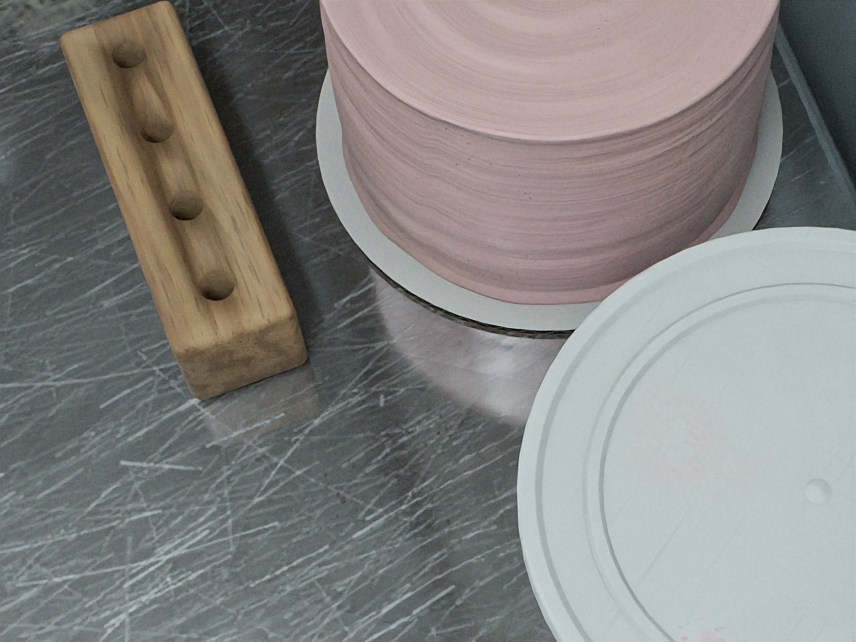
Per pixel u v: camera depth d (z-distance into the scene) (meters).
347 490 0.583
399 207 0.583
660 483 0.463
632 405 0.472
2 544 0.577
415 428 0.591
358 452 0.588
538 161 0.523
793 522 0.459
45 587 0.571
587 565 0.455
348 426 0.592
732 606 0.451
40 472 0.586
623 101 0.516
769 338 0.479
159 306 0.565
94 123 0.589
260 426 0.592
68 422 0.593
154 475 0.586
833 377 0.474
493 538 0.577
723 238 0.488
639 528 0.459
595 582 0.453
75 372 0.600
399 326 0.605
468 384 0.597
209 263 0.569
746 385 0.474
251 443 0.590
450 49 0.524
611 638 0.448
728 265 0.487
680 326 0.479
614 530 0.459
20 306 0.609
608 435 0.468
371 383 0.597
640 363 0.475
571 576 0.454
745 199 0.619
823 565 0.455
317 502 0.582
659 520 0.460
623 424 0.470
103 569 0.573
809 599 0.451
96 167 0.629
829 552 0.456
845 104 0.869
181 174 0.581
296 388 0.597
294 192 0.625
